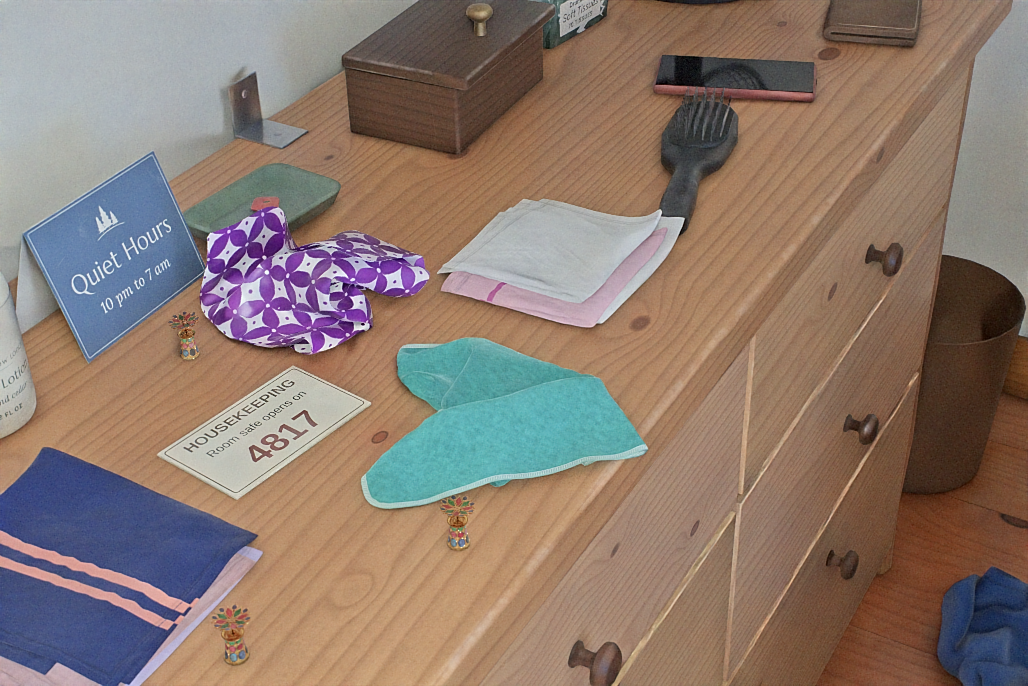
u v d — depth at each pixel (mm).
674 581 1223
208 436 1017
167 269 1160
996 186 2342
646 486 1099
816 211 1258
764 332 1256
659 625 1220
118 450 1009
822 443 1546
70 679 832
